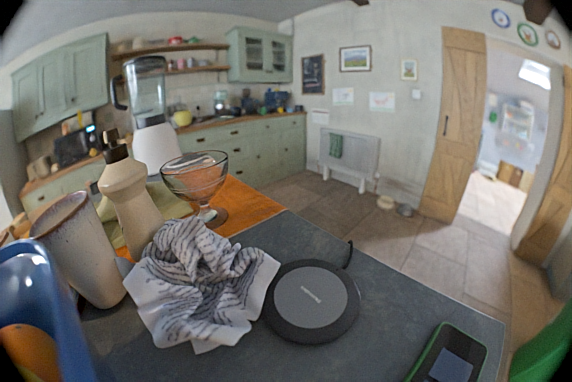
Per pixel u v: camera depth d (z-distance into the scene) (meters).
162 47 1.343
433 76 1.238
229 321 0.136
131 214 0.167
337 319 0.137
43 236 0.061
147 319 0.109
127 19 0.999
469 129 1.110
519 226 0.970
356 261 0.209
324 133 2.349
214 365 0.104
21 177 0.524
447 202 1.475
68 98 0.790
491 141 2.604
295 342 0.124
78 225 0.096
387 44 1.420
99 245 0.121
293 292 0.166
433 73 1.225
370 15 1.366
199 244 0.151
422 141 1.582
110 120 1.384
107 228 0.240
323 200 2.122
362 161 2.057
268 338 0.132
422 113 1.478
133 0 0.776
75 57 0.671
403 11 1.099
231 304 0.152
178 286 0.132
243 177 2.258
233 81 2.258
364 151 2.001
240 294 0.170
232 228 0.272
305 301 0.156
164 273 0.139
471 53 0.812
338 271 0.186
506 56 1.128
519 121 1.729
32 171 0.637
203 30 1.683
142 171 0.170
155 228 0.193
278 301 0.157
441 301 0.137
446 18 0.834
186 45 1.501
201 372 0.096
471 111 1.038
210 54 1.896
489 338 0.074
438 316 0.123
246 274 0.179
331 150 2.224
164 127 0.479
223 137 1.899
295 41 2.228
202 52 1.817
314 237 0.253
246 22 1.982
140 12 1.041
